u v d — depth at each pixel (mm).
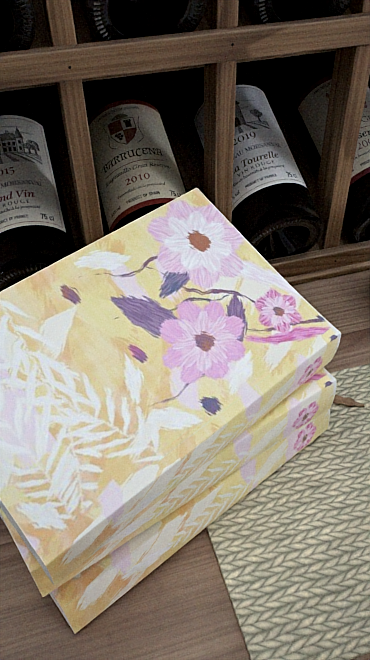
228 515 344
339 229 510
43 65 348
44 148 489
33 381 282
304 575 316
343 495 352
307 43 384
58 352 292
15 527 268
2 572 326
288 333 324
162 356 301
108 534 265
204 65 412
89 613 296
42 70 350
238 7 397
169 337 308
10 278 430
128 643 296
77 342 297
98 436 272
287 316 331
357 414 399
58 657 292
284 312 332
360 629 294
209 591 315
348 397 405
